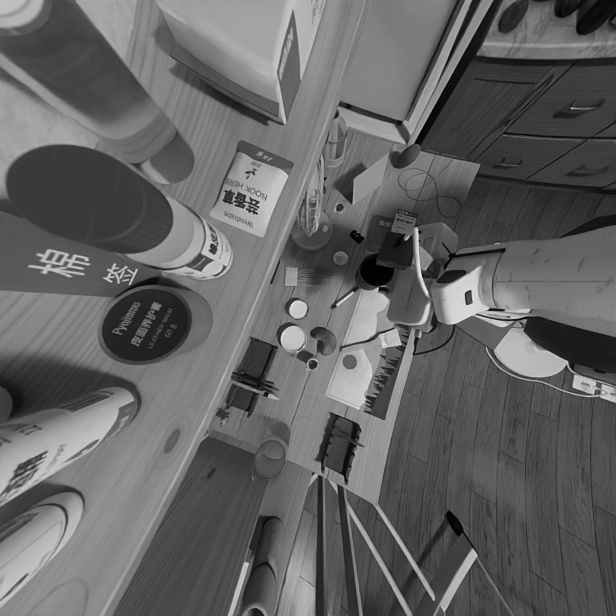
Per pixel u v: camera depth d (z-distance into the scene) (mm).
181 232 135
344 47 217
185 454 172
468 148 1248
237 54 174
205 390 178
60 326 186
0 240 117
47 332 185
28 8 121
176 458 172
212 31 173
